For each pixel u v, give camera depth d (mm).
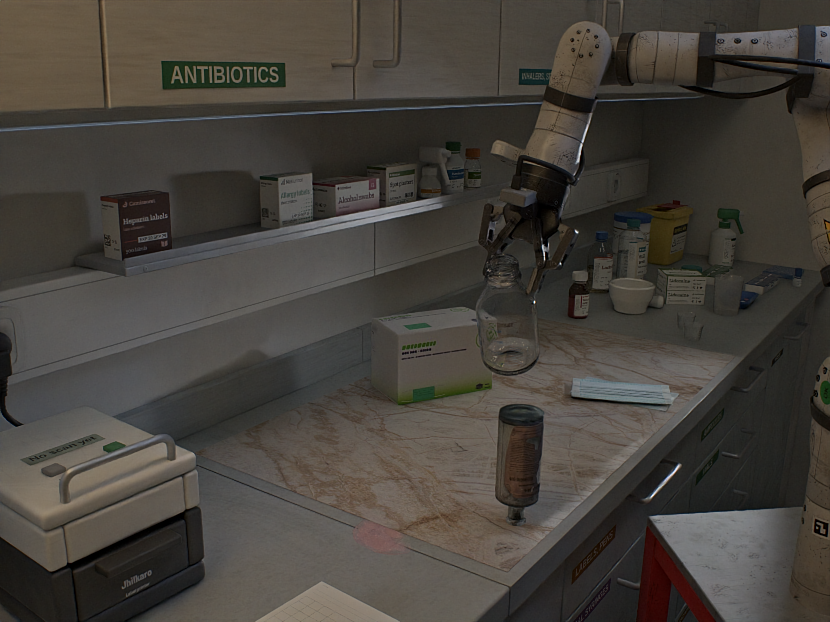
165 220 1160
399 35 1033
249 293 1355
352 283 1654
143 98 792
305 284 1462
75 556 812
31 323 1047
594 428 1389
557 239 2386
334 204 1432
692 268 2295
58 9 705
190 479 912
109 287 1135
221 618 892
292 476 1209
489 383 1551
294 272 1434
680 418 1437
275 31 916
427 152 1683
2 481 838
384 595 938
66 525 801
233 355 1421
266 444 1311
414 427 1384
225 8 853
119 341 1163
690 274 2159
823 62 1016
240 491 1166
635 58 1113
